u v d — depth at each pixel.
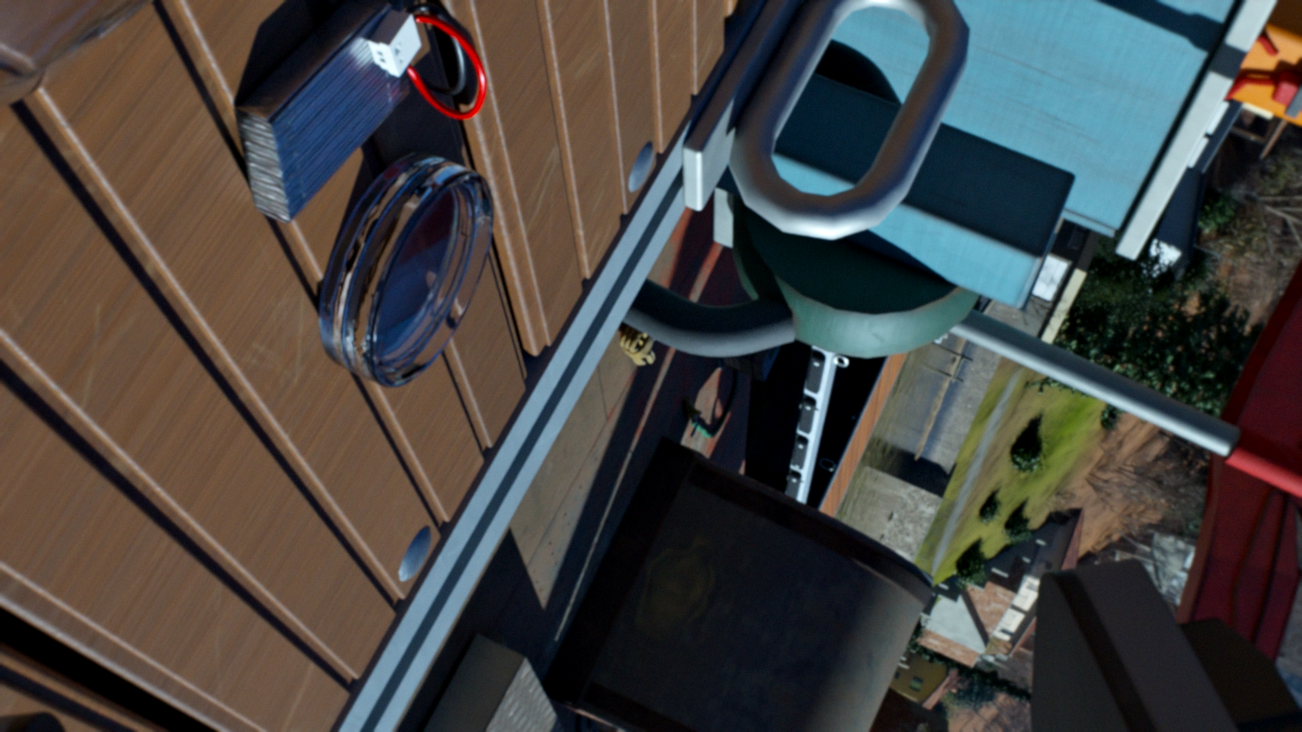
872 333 0.896
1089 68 1.031
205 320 0.239
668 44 0.422
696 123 0.483
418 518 0.386
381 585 0.385
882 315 0.888
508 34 0.309
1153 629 0.092
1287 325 2.887
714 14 0.455
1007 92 1.101
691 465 3.882
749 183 0.488
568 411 0.484
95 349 0.211
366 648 0.389
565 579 3.508
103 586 0.241
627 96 0.406
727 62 0.492
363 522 0.348
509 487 0.456
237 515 0.280
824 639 3.800
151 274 0.221
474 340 0.370
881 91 0.979
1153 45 0.977
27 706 0.232
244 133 0.224
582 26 0.349
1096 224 1.197
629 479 3.744
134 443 0.233
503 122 0.327
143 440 0.235
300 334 0.275
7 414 0.196
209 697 0.303
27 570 0.216
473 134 0.326
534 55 0.328
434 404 0.361
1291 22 1.112
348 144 0.245
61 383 0.206
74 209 0.193
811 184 0.871
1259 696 0.090
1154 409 0.962
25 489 0.208
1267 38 1.118
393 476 0.355
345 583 0.353
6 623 0.409
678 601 3.778
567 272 0.422
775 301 0.911
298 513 0.308
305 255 0.266
